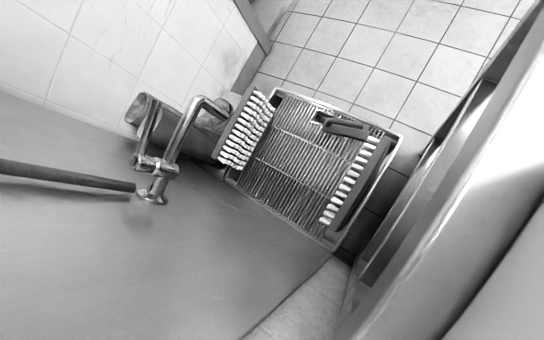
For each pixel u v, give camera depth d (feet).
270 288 0.954
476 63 2.322
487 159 0.256
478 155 0.263
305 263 1.579
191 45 2.378
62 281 0.426
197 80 2.714
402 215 1.205
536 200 0.234
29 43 1.356
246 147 2.671
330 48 3.018
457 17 2.400
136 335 0.420
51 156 0.904
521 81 0.245
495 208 0.251
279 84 3.306
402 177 2.620
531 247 0.200
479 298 0.233
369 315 0.310
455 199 0.271
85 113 1.902
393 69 2.685
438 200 0.320
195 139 2.389
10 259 0.394
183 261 0.778
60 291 0.404
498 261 0.248
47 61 1.489
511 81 0.276
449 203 0.275
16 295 0.344
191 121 1.063
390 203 2.664
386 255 1.228
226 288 0.774
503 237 0.247
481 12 2.299
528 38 0.304
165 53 2.201
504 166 0.249
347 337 0.337
